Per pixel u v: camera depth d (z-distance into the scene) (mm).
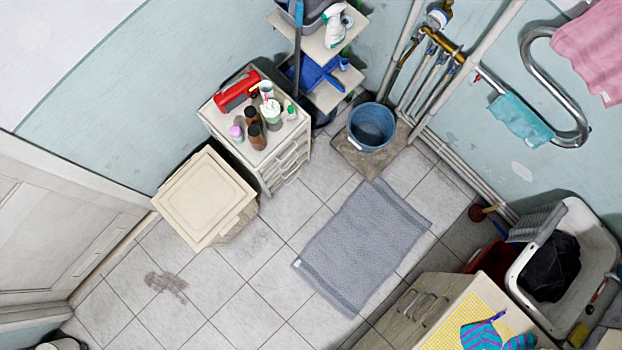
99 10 869
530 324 1293
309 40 1485
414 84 1813
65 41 853
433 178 2296
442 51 1561
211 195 1722
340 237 2226
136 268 2203
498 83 1327
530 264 1550
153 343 2120
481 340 1281
